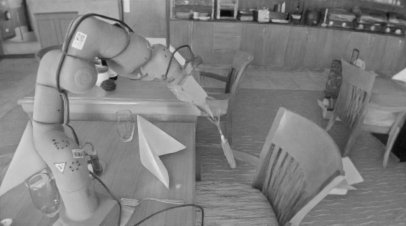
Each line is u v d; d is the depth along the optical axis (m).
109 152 0.959
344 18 4.230
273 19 4.172
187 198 0.764
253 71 4.492
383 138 2.410
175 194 0.777
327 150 0.803
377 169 2.032
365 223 1.515
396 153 2.170
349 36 4.201
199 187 1.154
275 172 1.075
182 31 4.149
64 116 0.593
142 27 4.798
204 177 1.902
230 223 0.975
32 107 1.151
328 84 3.347
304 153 0.922
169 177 0.846
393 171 2.004
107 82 1.192
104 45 0.478
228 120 1.964
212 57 4.406
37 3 4.413
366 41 4.287
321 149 0.838
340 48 4.352
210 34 4.187
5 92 3.251
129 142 1.027
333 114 2.229
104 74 1.254
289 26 4.149
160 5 4.607
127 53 0.531
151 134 0.888
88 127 1.122
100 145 0.998
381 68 4.555
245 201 1.084
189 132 1.117
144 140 0.811
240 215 1.013
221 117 1.945
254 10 4.425
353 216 1.573
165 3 4.593
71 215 0.568
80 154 0.519
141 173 0.858
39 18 4.553
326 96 3.532
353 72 1.789
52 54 0.491
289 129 1.014
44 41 4.785
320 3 4.578
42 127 0.545
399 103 3.440
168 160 0.930
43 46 4.835
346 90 1.963
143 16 4.696
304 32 4.203
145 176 0.846
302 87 3.830
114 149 0.978
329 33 4.214
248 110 3.007
